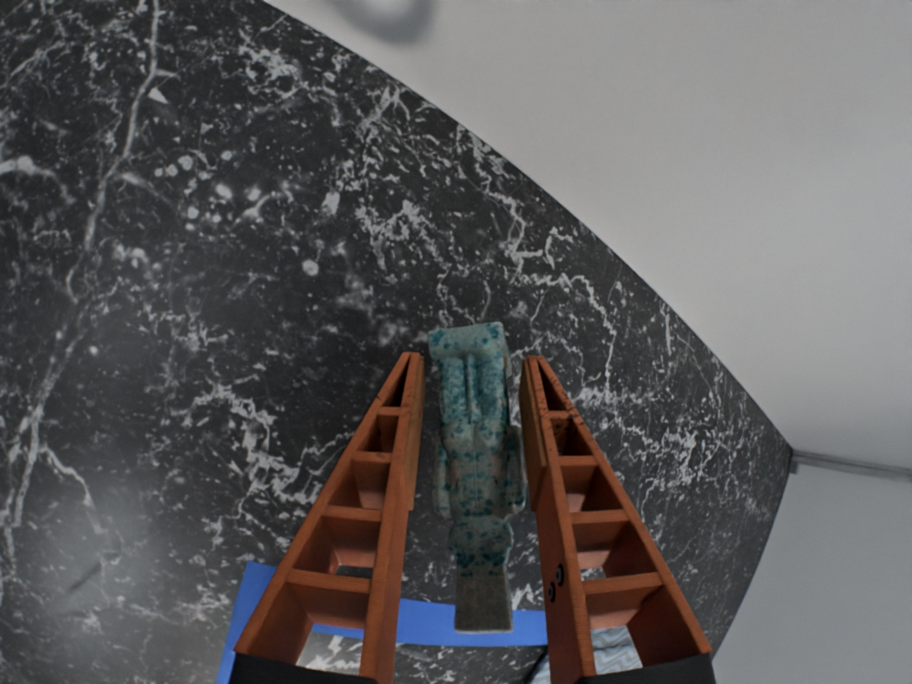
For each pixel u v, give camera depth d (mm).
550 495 72
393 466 74
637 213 247
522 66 173
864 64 81
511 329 259
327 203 199
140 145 148
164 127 153
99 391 146
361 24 175
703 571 440
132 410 155
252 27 168
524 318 263
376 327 216
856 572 420
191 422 170
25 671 98
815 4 75
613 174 223
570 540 61
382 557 58
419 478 231
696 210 217
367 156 208
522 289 262
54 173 126
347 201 204
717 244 235
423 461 232
